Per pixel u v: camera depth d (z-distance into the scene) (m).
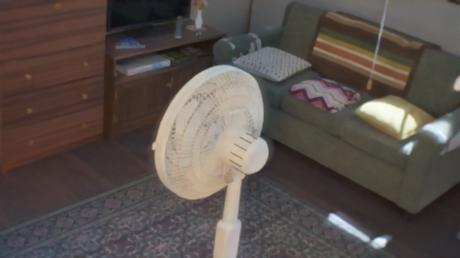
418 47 3.738
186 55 4.350
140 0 4.035
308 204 3.524
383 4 4.149
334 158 3.704
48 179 3.509
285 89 3.967
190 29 4.376
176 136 1.799
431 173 3.287
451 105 3.615
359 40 4.007
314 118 3.739
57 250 2.928
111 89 3.867
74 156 3.779
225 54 4.171
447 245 3.267
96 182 3.534
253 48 4.317
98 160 3.764
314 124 3.751
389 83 3.874
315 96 3.719
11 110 3.350
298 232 3.263
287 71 3.989
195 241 3.110
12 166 3.575
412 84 3.748
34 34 3.271
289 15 4.590
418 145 3.223
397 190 3.425
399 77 3.804
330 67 4.150
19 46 3.232
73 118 3.691
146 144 4.011
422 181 3.262
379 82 3.902
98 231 3.103
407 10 4.024
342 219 3.423
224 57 4.182
